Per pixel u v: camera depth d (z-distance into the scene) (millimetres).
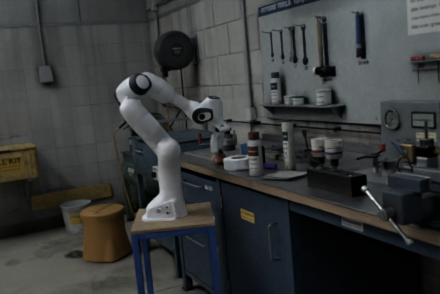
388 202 1444
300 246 2186
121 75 5432
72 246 4602
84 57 5250
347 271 2331
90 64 5282
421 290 2545
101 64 5331
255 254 2470
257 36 3572
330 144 1947
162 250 4276
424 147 1758
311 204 1941
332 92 2900
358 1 2615
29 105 5059
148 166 3870
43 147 5151
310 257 2233
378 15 2507
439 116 1994
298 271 2192
